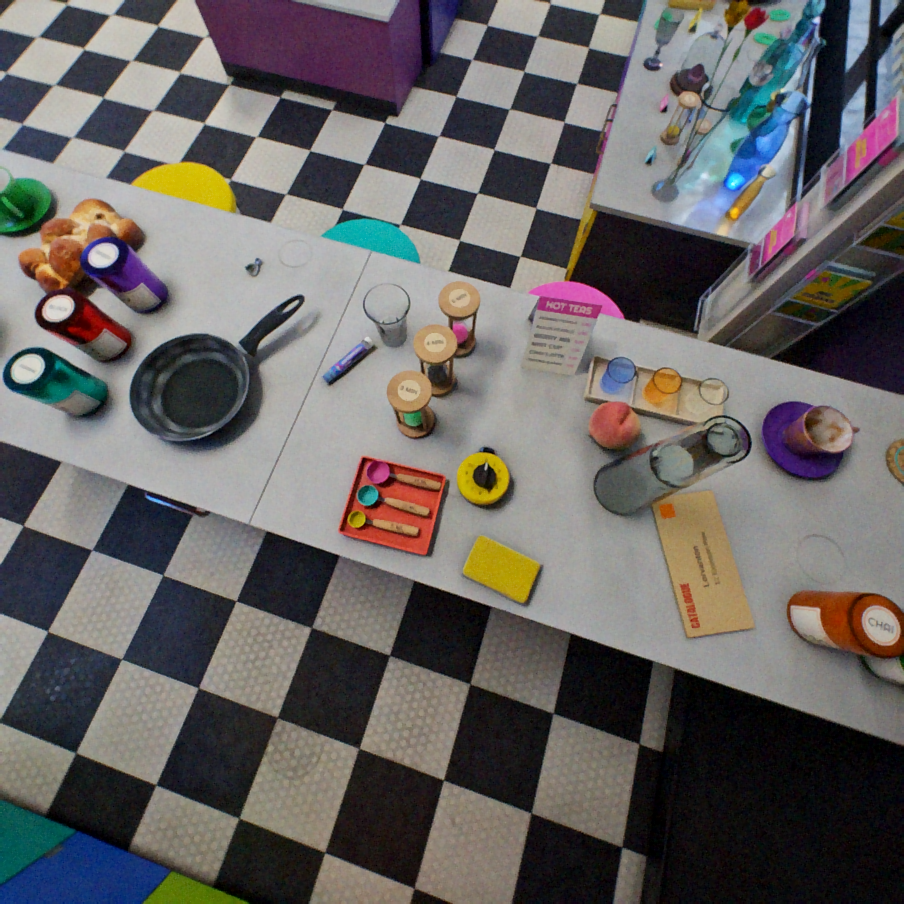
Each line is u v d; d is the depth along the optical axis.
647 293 1.709
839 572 0.673
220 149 2.123
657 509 0.696
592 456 0.725
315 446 0.728
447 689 1.445
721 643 0.643
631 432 0.665
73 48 2.324
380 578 1.546
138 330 0.790
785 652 0.640
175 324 0.794
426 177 2.079
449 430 0.737
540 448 0.729
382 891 1.289
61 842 1.210
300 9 1.869
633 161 1.462
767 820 0.962
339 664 1.465
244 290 0.816
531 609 0.655
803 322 1.120
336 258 0.838
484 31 2.380
